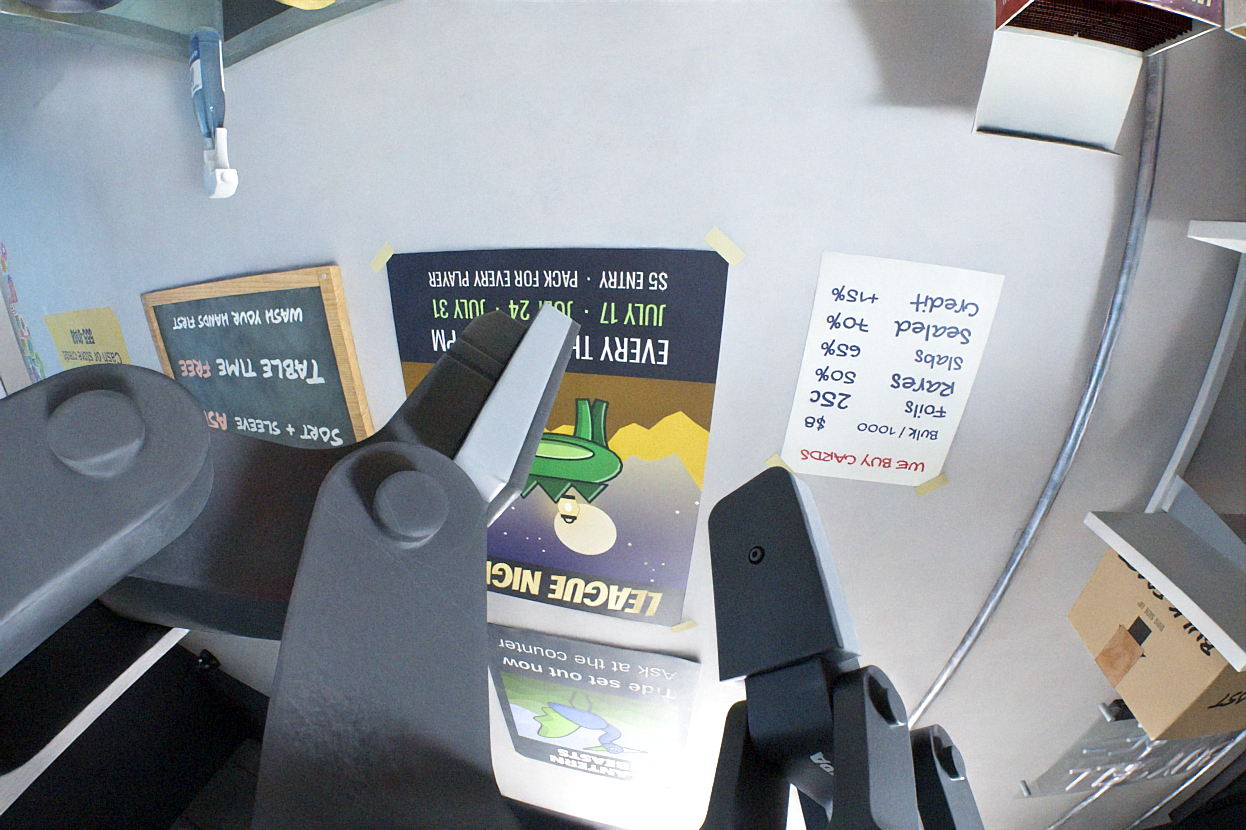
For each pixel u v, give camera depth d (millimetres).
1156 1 126
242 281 588
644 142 412
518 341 57
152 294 662
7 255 851
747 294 448
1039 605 495
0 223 807
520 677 840
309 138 491
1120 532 353
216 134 391
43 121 603
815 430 486
